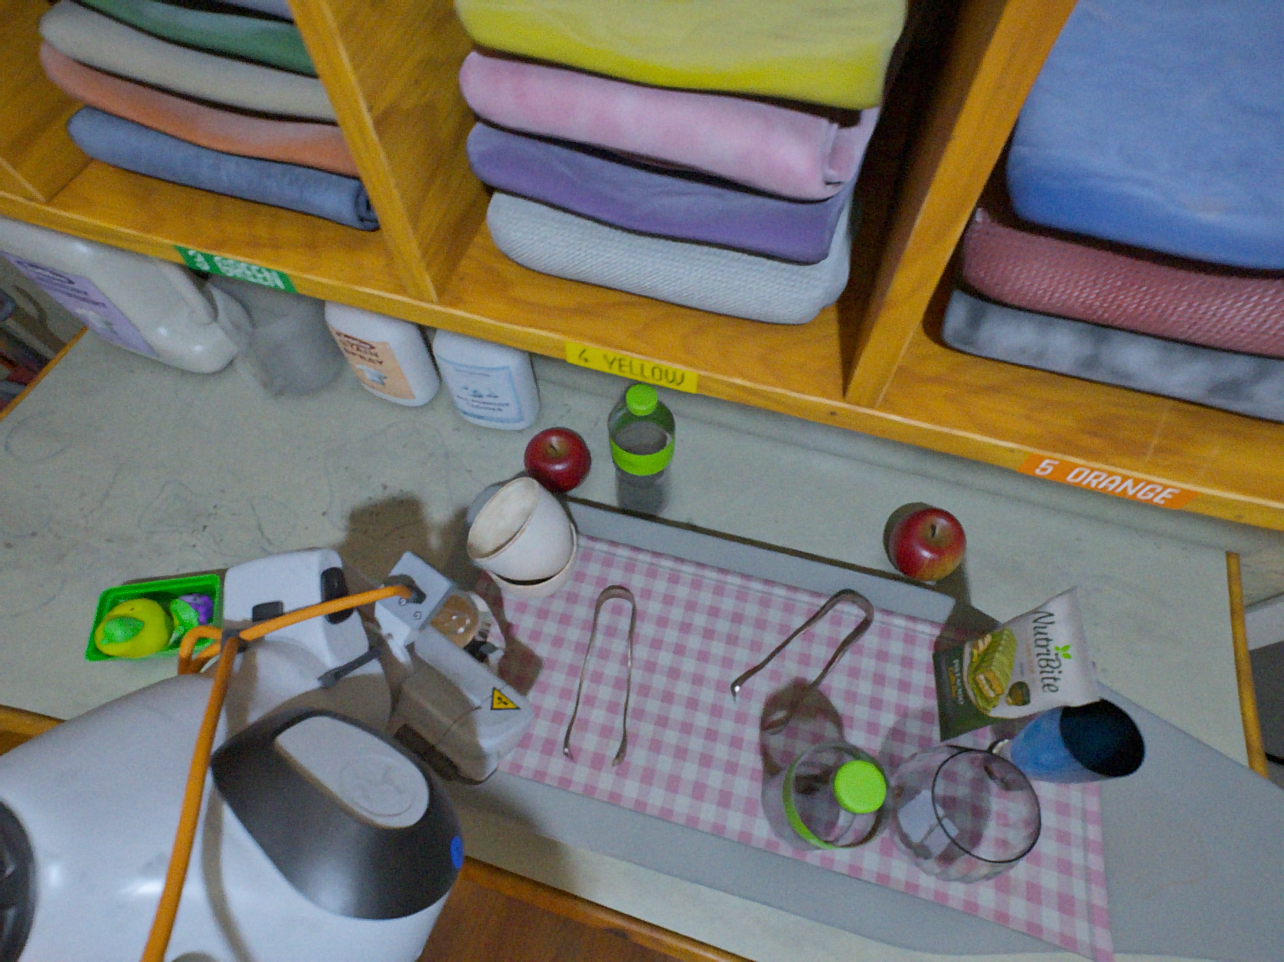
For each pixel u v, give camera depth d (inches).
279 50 13.27
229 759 12.12
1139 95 11.89
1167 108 11.77
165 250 16.70
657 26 11.73
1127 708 25.78
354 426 35.67
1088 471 13.53
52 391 36.87
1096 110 11.48
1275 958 22.88
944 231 10.28
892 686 26.15
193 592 30.68
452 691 19.10
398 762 13.33
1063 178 10.77
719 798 24.58
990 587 31.36
